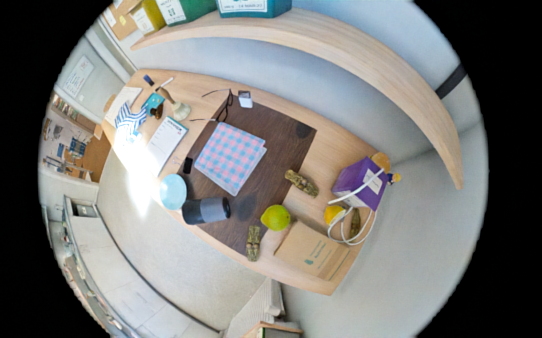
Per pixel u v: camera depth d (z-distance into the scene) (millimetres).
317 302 384
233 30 120
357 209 378
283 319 415
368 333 90
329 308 302
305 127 442
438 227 117
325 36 101
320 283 335
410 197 269
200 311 984
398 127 274
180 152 441
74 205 688
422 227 175
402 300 95
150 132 469
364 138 423
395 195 348
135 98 526
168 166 433
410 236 205
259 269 356
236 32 123
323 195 397
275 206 346
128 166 443
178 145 448
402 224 259
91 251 535
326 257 331
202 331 744
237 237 378
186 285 1073
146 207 1272
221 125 446
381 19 71
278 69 358
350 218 377
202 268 1128
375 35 115
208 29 123
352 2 74
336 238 367
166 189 409
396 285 150
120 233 1192
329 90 338
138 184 1334
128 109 498
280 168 416
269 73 391
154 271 1096
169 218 1244
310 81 345
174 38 147
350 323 172
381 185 267
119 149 467
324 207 389
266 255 366
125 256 1114
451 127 76
